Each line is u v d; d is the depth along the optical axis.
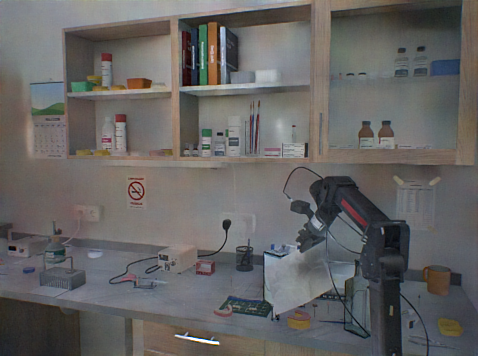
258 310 1.344
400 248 0.833
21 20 2.197
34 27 2.172
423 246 1.626
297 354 1.210
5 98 2.281
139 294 1.497
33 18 2.169
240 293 1.457
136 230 2.068
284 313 1.329
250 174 1.841
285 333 1.190
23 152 2.271
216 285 1.589
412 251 1.641
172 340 1.349
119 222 2.098
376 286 0.843
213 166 1.720
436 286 1.478
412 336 1.160
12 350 1.805
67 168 2.179
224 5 1.814
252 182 1.841
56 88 2.155
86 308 1.420
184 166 1.765
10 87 2.262
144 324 1.381
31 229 2.300
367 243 0.843
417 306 1.383
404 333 1.188
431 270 1.489
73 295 1.488
